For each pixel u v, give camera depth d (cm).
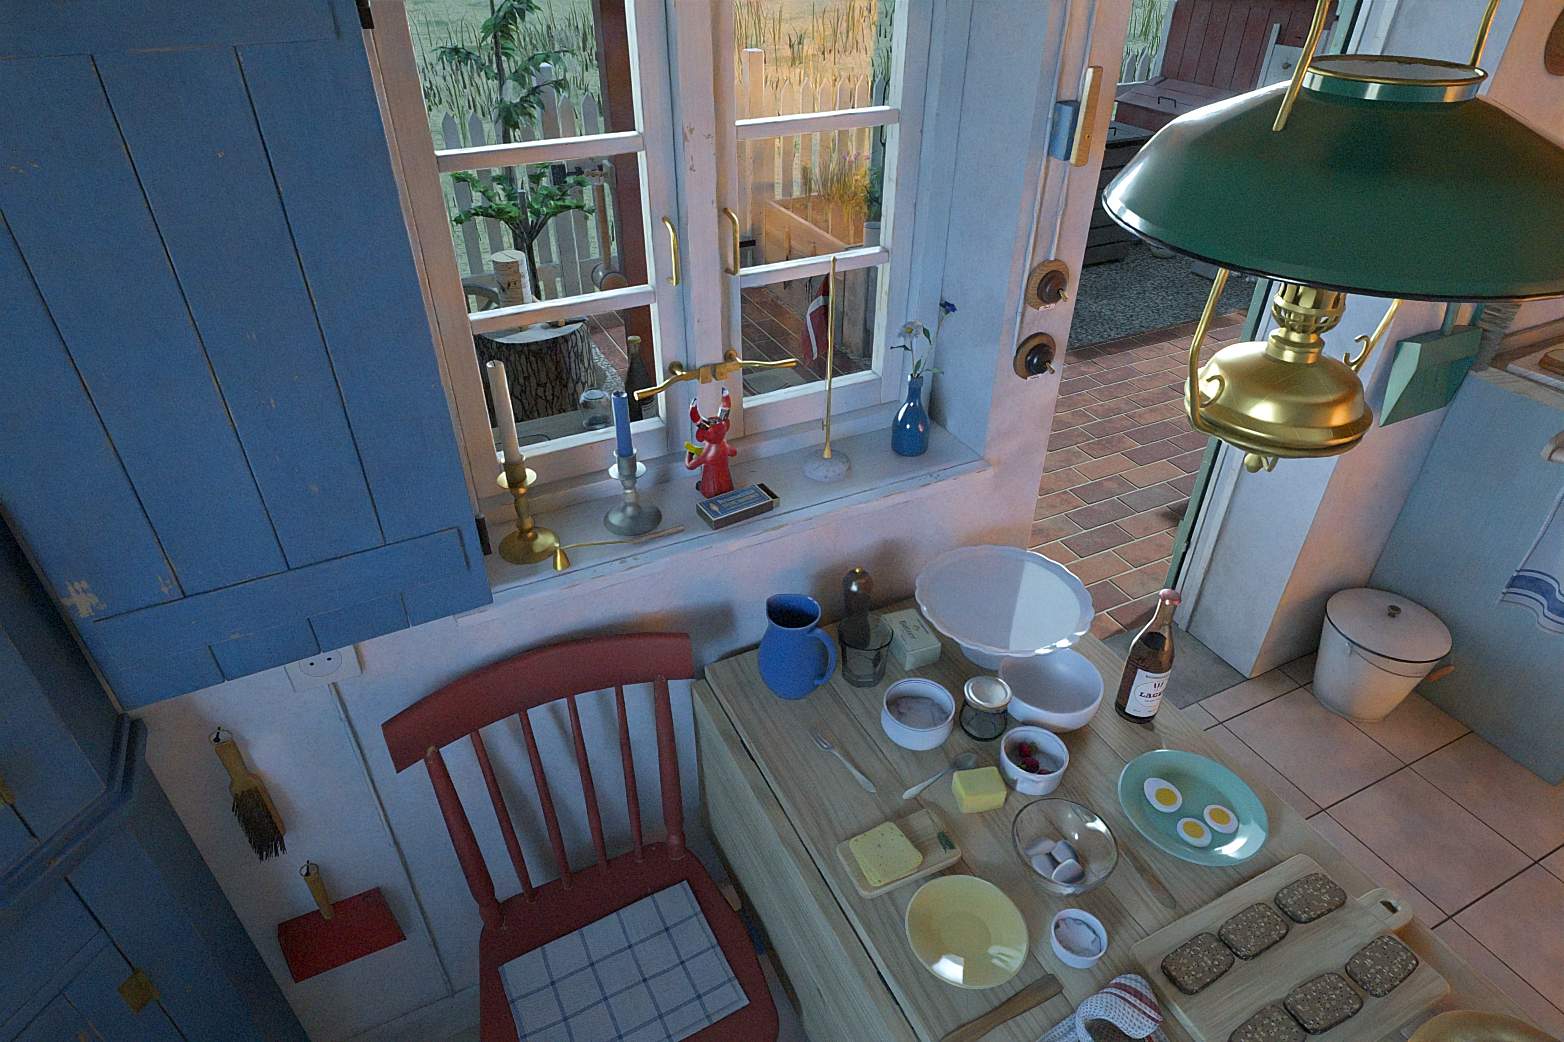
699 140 123.1
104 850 102.5
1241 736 232.3
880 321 157.8
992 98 131.8
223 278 86.7
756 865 139.1
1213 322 453.9
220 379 91.1
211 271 86.0
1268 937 106.7
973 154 138.7
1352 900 111.6
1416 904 193.9
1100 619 269.7
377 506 105.6
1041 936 109.6
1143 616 270.6
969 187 141.5
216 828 126.3
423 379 100.5
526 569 130.5
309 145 84.5
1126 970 106.2
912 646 145.8
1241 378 73.0
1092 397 387.2
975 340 149.9
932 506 156.8
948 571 151.6
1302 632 248.4
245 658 107.6
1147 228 63.7
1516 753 225.2
